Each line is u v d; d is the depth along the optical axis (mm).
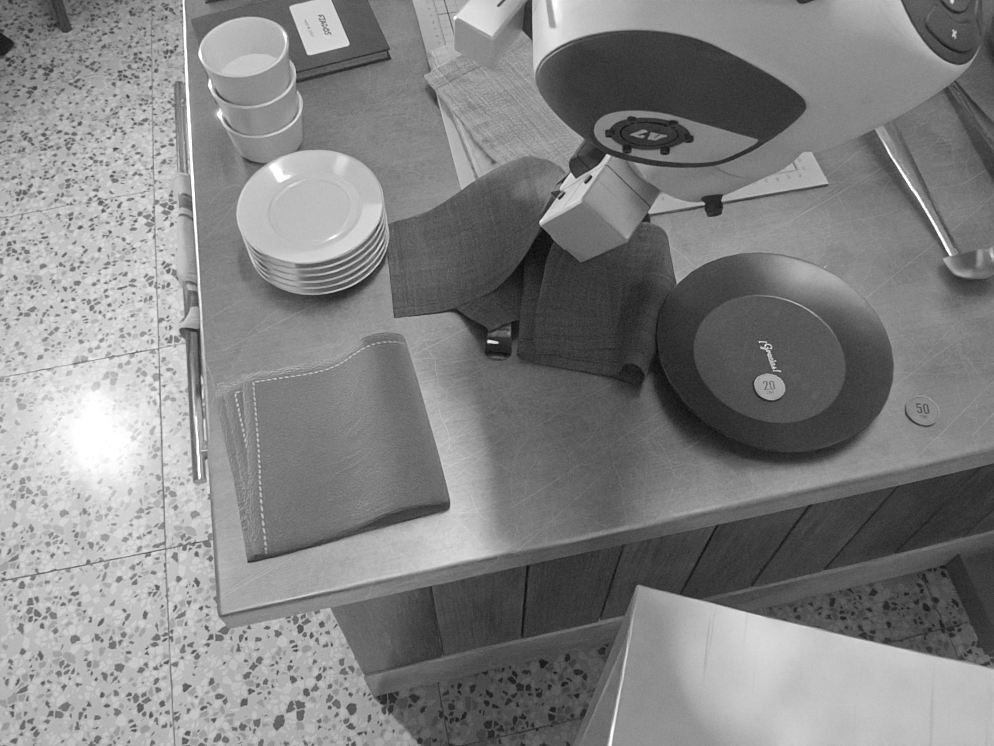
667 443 640
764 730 541
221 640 1426
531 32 494
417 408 637
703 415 629
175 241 1839
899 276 716
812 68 354
